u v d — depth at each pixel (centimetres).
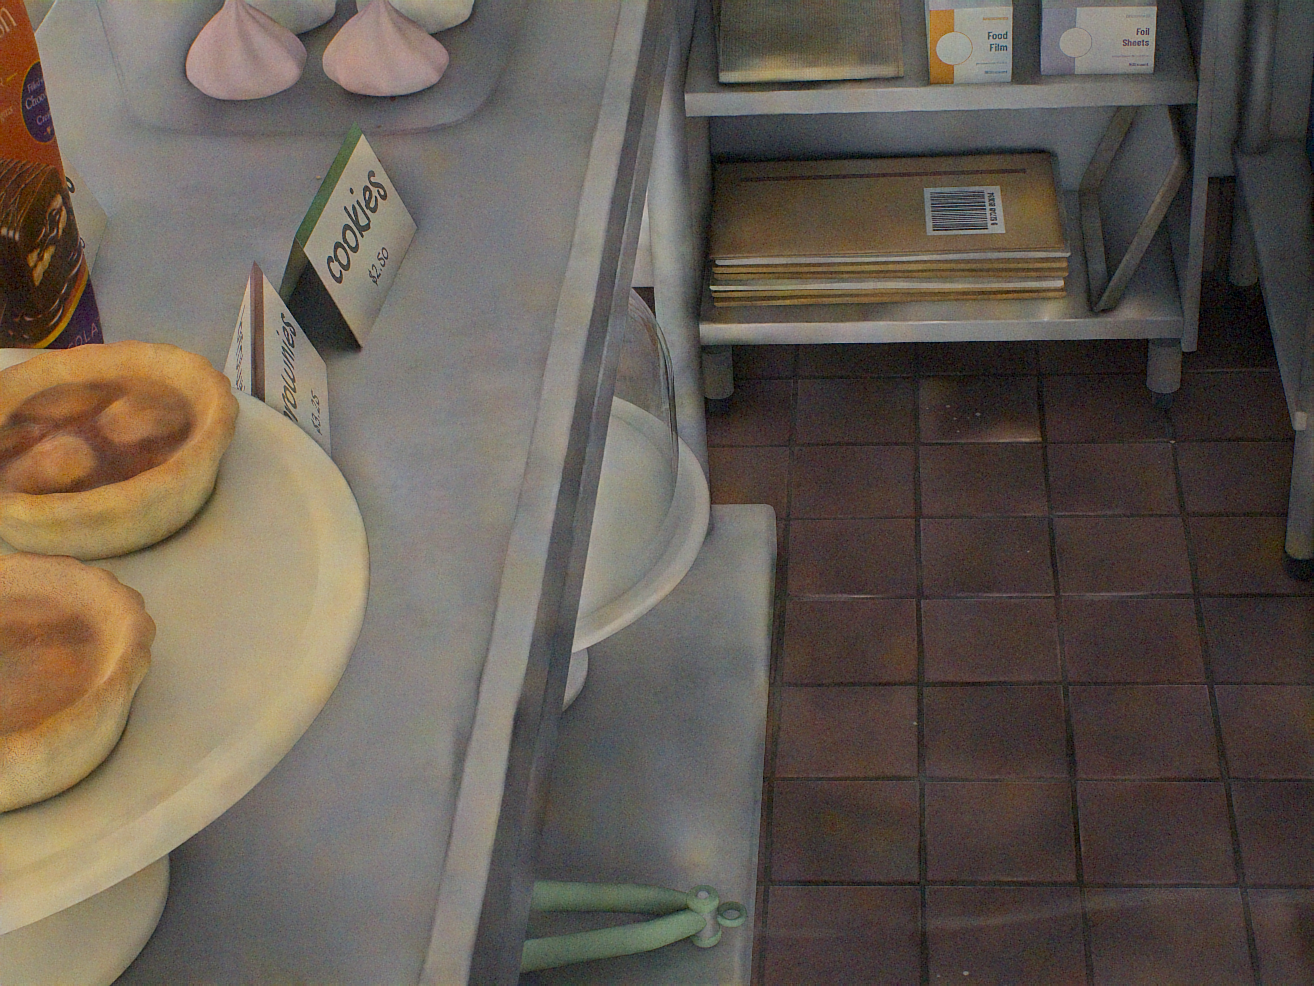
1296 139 333.6
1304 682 280.5
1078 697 280.7
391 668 74.4
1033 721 277.9
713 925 127.6
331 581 61.2
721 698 144.1
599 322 86.5
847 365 339.2
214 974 64.7
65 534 61.6
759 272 322.4
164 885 66.6
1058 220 321.8
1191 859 258.8
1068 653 287.1
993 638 290.1
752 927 133.0
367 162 93.7
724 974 126.7
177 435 63.6
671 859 133.6
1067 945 250.3
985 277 320.2
